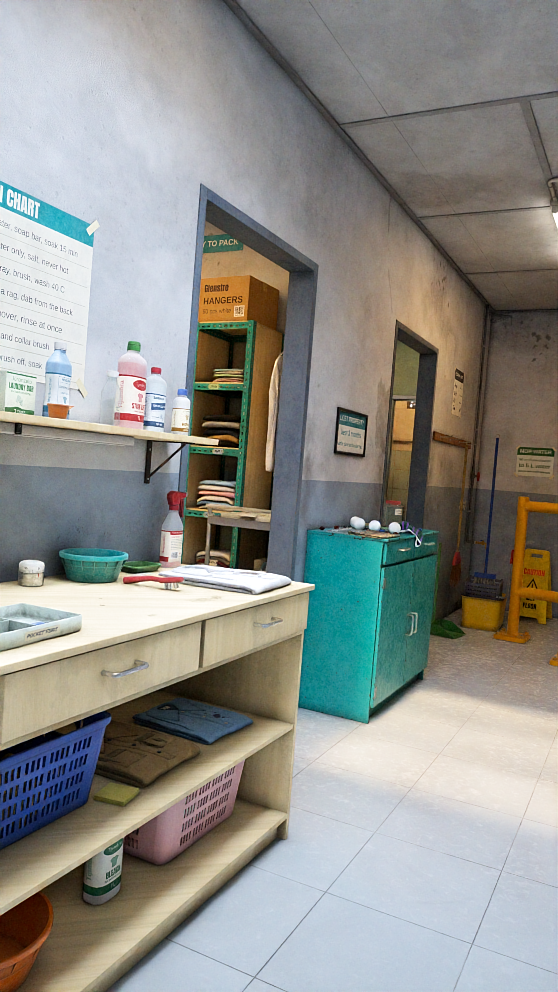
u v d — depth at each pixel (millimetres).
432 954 1740
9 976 1352
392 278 4239
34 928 1513
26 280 1828
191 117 2381
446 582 6061
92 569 1914
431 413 5214
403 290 4432
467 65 2775
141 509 2332
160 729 2074
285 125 2947
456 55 2715
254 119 2731
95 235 2036
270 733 2126
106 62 2010
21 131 1773
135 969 1610
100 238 2055
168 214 2320
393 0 2425
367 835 2303
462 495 5929
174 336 2407
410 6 2450
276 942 1743
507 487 6658
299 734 3146
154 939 1686
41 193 1848
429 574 4013
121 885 1782
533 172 3680
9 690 1165
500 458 6686
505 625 5964
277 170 2921
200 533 4488
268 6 2510
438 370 5279
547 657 4938
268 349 4251
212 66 2460
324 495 3631
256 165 2773
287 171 2996
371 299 3969
